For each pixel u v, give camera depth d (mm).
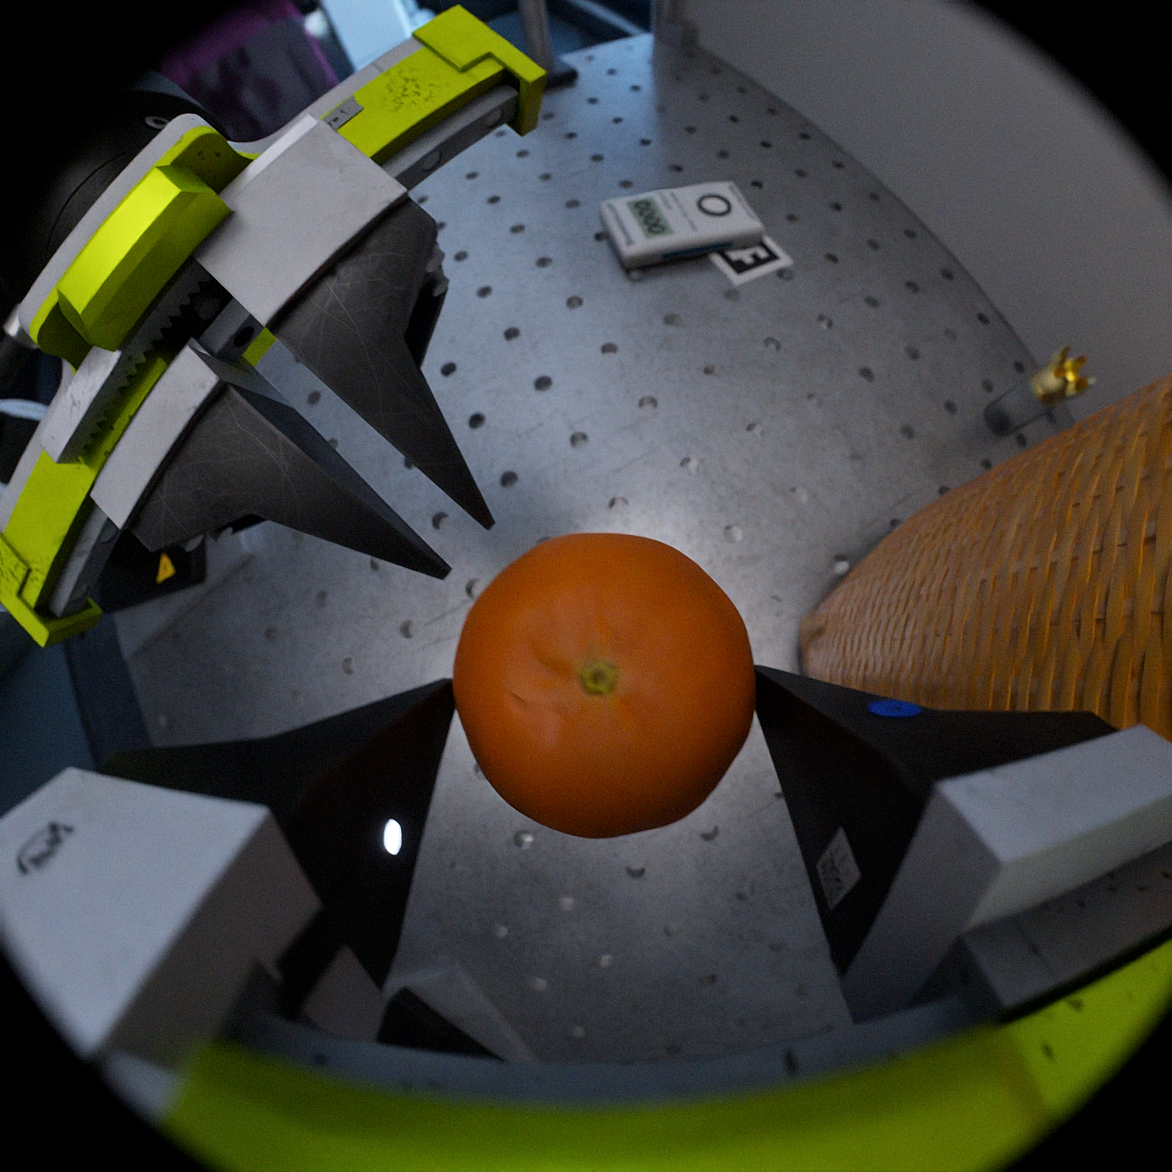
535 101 80
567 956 266
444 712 92
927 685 140
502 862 275
